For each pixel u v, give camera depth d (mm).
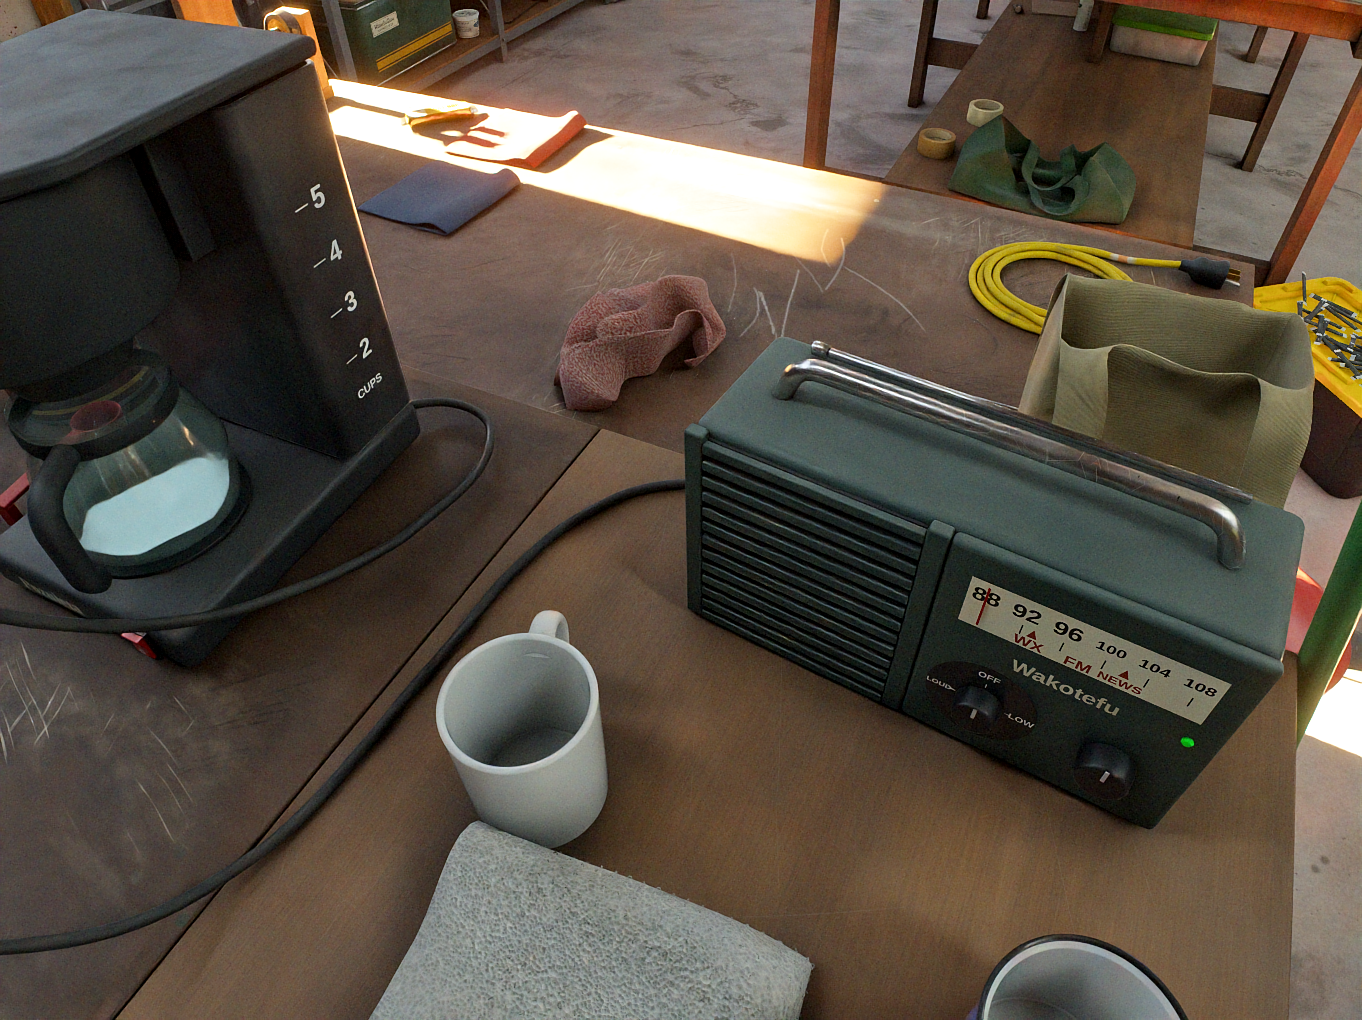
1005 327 987
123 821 488
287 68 485
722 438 476
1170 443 616
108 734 526
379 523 648
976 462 455
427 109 1396
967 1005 420
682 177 1251
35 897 457
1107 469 409
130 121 411
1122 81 2913
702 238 1130
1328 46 3977
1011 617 429
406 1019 398
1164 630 384
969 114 2651
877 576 464
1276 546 413
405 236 1144
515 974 410
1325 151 1916
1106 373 574
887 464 455
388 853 476
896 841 478
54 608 595
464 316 1012
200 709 539
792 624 538
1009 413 470
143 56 474
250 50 475
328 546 633
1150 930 442
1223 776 501
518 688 489
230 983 428
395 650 570
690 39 3979
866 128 3274
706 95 3508
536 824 449
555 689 489
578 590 603
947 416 439
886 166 3048
